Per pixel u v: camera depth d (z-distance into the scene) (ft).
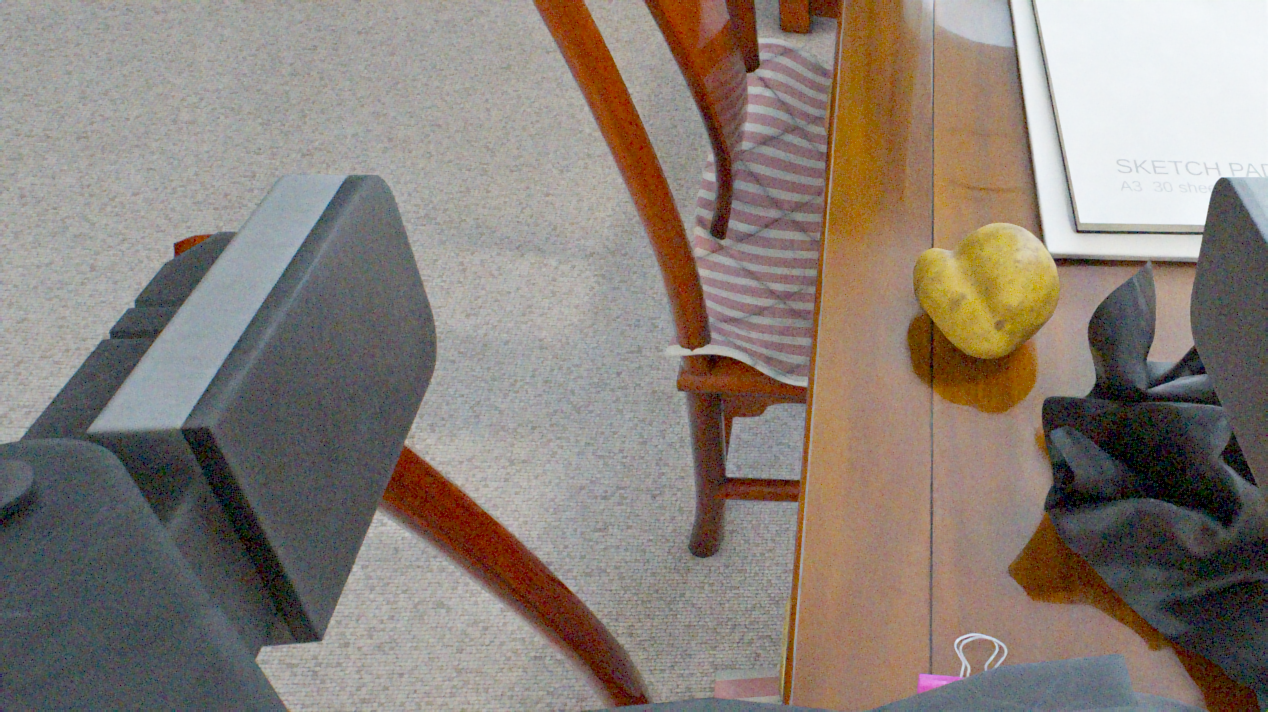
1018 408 2.033
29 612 0.186
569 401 3.804
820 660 1.689
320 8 4.580
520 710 3.211
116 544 0.199
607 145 2.176
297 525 0.264
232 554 0.245
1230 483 1.665
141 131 4.057
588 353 3.926
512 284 4.021
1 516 0.198
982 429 1.991
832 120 2.357
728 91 2.723
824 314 2.059
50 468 0.211
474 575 1.534
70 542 0.199
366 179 0.311
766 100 3.277
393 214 0.329
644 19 4.949
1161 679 1.791
